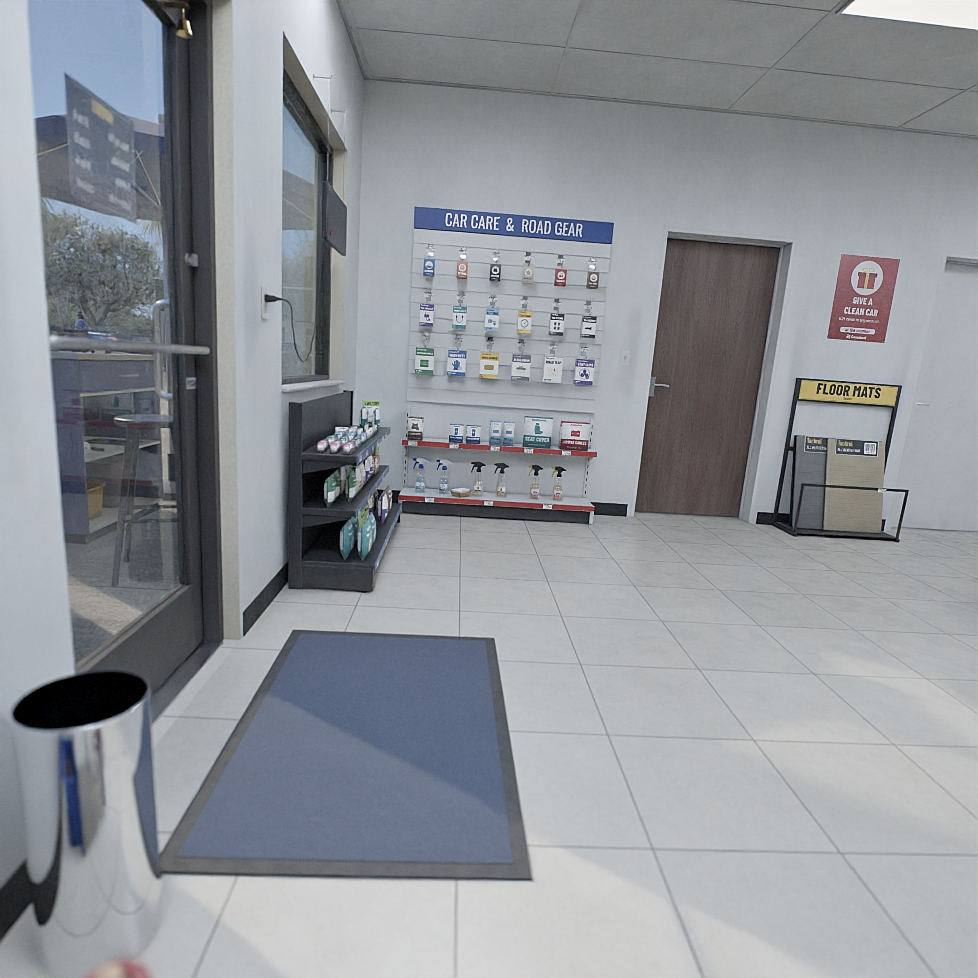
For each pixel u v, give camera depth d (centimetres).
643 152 426.7
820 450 467.6
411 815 147.4
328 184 292.1
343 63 347.4
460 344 447.9
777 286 461.5
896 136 430.0
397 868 131.7
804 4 295.9
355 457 274.6
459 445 439.0
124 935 106.0
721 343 472.0
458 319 433.1
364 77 408.0
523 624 265.1
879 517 467.7
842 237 443.3
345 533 286.2
